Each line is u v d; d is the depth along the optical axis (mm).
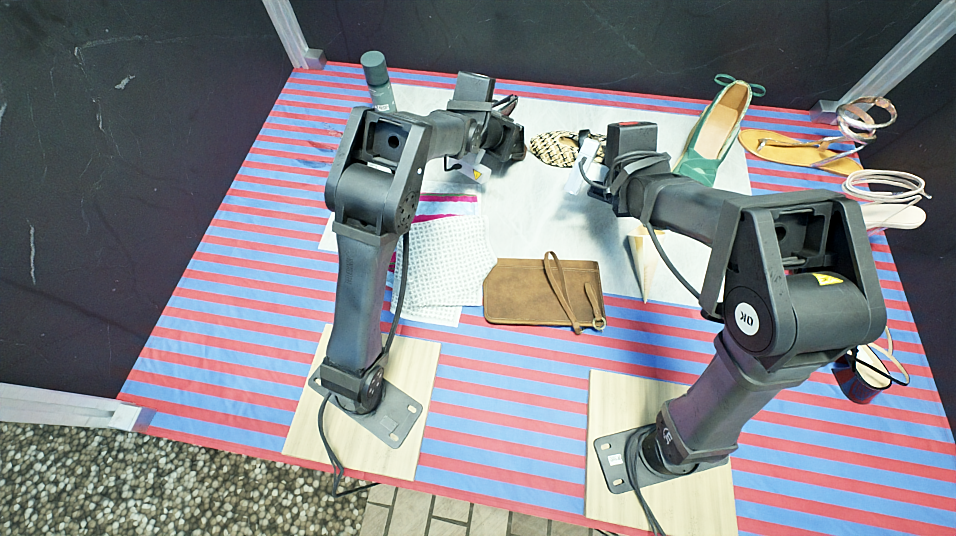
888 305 720
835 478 601
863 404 645
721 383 397
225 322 733
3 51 468
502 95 980
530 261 759
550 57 929
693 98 959
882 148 817
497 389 669
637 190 540
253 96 904
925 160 727
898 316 710
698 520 568
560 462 619
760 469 608
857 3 726
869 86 823
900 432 627
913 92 769
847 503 587
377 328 523
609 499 581
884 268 752
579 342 702
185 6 698
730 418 416
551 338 706
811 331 299
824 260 332
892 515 579
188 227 775
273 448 637
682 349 692
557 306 709
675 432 485
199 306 748
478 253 742
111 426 623
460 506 1236
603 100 965
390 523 1221
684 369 677
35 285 535
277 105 982
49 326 559
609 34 857
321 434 592
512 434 638
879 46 784
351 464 609
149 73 651
